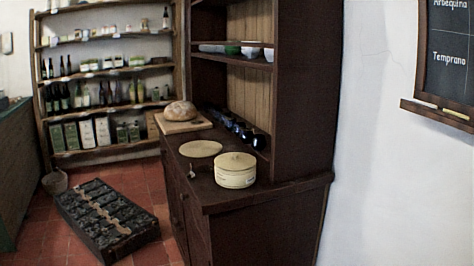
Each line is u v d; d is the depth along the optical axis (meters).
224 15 1.632
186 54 2.623
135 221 1.856
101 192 2.196
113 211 1.943
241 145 1.221
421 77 0.587
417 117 0.643
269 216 0.934
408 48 0.631
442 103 0.542
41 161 2.567
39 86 2.271
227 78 1.754
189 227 1.232
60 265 1.480
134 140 2.893
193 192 0.853
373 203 0.827
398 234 0.732
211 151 1.139
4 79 2.216
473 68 0.453
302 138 0.891
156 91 2.857
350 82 0.861
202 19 1.584
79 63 2.617
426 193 0.634
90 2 2.454
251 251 0.953
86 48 2.602
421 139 0.639
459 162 0.533
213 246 0.874
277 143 0.855
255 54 1.093
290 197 0.947
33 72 2.152
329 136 0.939
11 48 2.138
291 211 0.971
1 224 1.376
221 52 1.383
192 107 1.489
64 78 2.330
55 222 1.916
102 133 2.726
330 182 0.976
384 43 0.703
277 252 1.012
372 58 0.756
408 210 0.695
